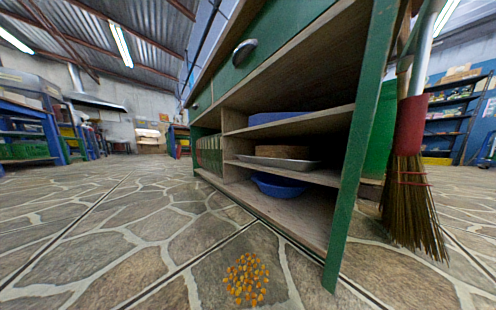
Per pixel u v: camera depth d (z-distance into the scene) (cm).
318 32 15.5
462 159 199.5
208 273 19.9
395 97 47.1
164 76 299.4
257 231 30.4
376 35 11.3
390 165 31.6
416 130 15.8
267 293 17.3
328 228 22.7
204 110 52.9
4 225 30.6
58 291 17.0
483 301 16.9
